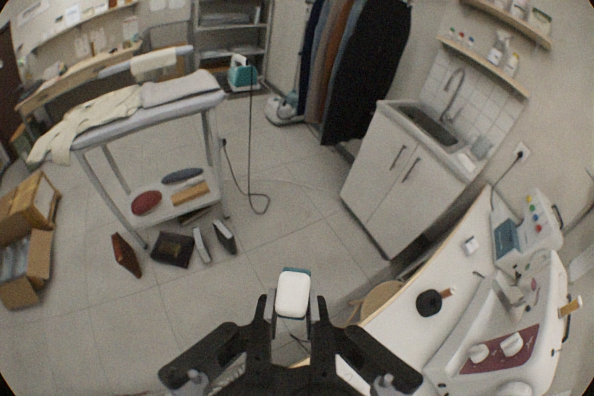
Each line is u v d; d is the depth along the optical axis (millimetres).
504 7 359
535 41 338
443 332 380
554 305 139
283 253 1283
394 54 1011
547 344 94
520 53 453
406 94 1210
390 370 72
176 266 1089
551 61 309
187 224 1286
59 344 442
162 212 1059
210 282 1078
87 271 861
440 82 958
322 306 135
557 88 343
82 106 567
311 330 115
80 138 483
